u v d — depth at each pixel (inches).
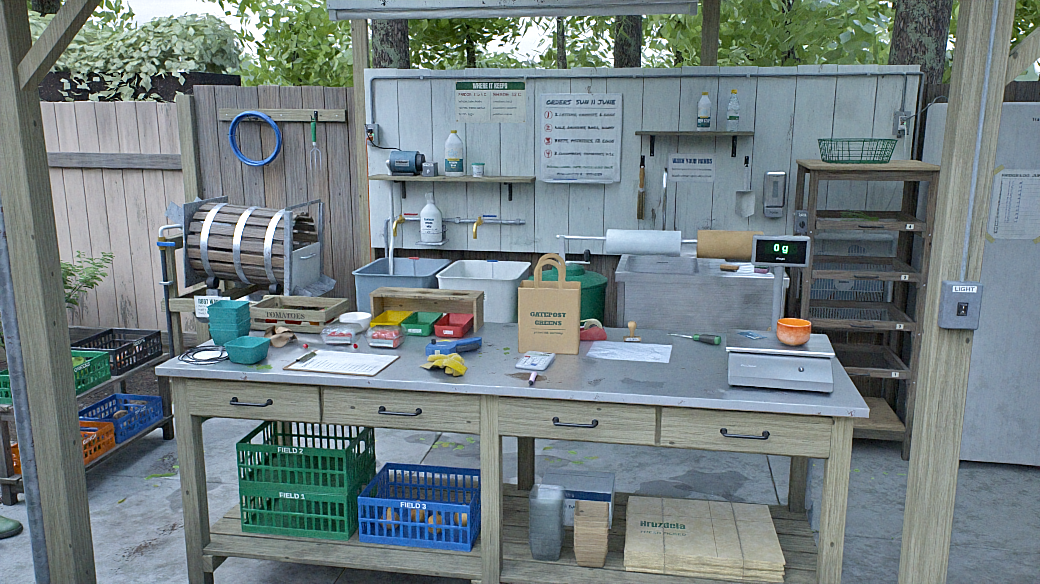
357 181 201.47
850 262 175.83
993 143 75.93
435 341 114.18
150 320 220.90
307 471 115.90
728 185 183.49
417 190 195.86
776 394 98.60
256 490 117.93
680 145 183.46
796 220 159.92
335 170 201.84
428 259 196.45
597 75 182.77
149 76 221.15
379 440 174.66
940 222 79.47
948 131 78.36
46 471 101.22
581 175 188.13
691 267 184.31
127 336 221.26
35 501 103.37
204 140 206.00
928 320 81.89
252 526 119.28
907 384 162.35
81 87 225.47
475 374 105.70
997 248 152.82
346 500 115.86
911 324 159.67
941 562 84.79
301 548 115.32
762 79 177.76
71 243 220.31
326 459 115.10
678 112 182.08
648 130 183.96
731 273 167.15
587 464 163.02
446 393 103.87
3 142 92.96
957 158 76.68
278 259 181.55
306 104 199.63
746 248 119.23
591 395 99.35
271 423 126.99
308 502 128.05
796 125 178.52
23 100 92.59
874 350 178.79
